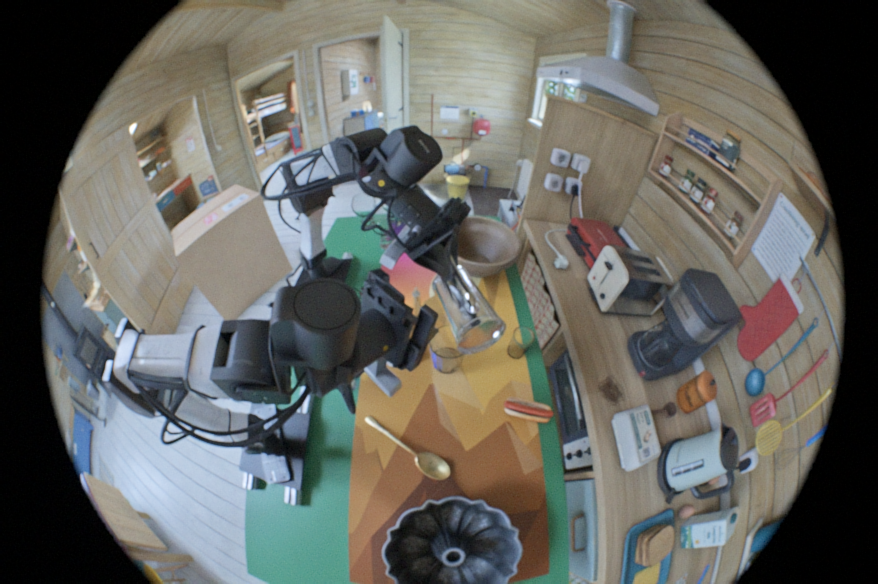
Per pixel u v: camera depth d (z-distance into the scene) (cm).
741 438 27.5
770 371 20.8
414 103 216.2
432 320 26.2
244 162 232.6
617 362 61.9
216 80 113.1
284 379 18.4
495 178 293.0
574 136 75.4
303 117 210.5
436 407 57.9
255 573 21.4
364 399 58.1
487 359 66.8
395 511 41.3
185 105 126.3
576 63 61.6
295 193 28.4
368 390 59.7
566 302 76.1
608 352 64.1
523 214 107.9
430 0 107.9
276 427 18.4
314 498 40.7
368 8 112.3
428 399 59.2
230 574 37.8
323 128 227.4
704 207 47.3
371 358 25.0
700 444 30.1
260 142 434.1
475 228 91.6
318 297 17.2
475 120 222.9
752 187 25.0
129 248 77.5
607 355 63.5
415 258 39.1
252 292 162.8
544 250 93.2
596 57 58.9
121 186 51.4
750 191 23.9
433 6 117.7
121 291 70.1
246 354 17.2
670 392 53.9
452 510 41.4
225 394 16.8
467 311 38.8
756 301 31.5
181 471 72.3
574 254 93.2
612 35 45.4
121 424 63.0
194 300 165.5
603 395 55.6
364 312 27.0
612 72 53.6
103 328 94.0
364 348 24.0
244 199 129.8
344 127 304.1
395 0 107.8
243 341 17.8
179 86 65.5
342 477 45.2
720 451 22.5
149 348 12.5
